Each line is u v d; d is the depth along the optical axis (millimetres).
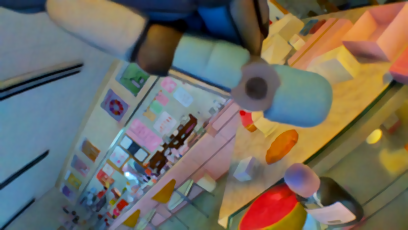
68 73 2351
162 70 60
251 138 689
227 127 3067
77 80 2729
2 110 1679
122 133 3986
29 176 3213
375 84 317
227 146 3176
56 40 1802
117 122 3675
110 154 4227
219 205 2755
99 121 3760
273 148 483
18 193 3150
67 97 2792
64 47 1991
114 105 3563
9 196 2855
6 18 1119
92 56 2643
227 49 57
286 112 58
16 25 1247
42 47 1688
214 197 3090
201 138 2945
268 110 61
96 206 5063
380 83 305
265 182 429
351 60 390
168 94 3483
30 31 1423
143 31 53
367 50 360
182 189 2991
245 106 60
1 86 1462
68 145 4120
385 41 298
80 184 4602
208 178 3324
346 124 329
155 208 4027
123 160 4201
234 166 639
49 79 2074
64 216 4616
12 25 1212
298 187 191
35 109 2236
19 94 1797
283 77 57
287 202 251
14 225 3640
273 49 1096
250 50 70
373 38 406
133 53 59
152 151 3969
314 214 209
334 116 375
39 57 1741
